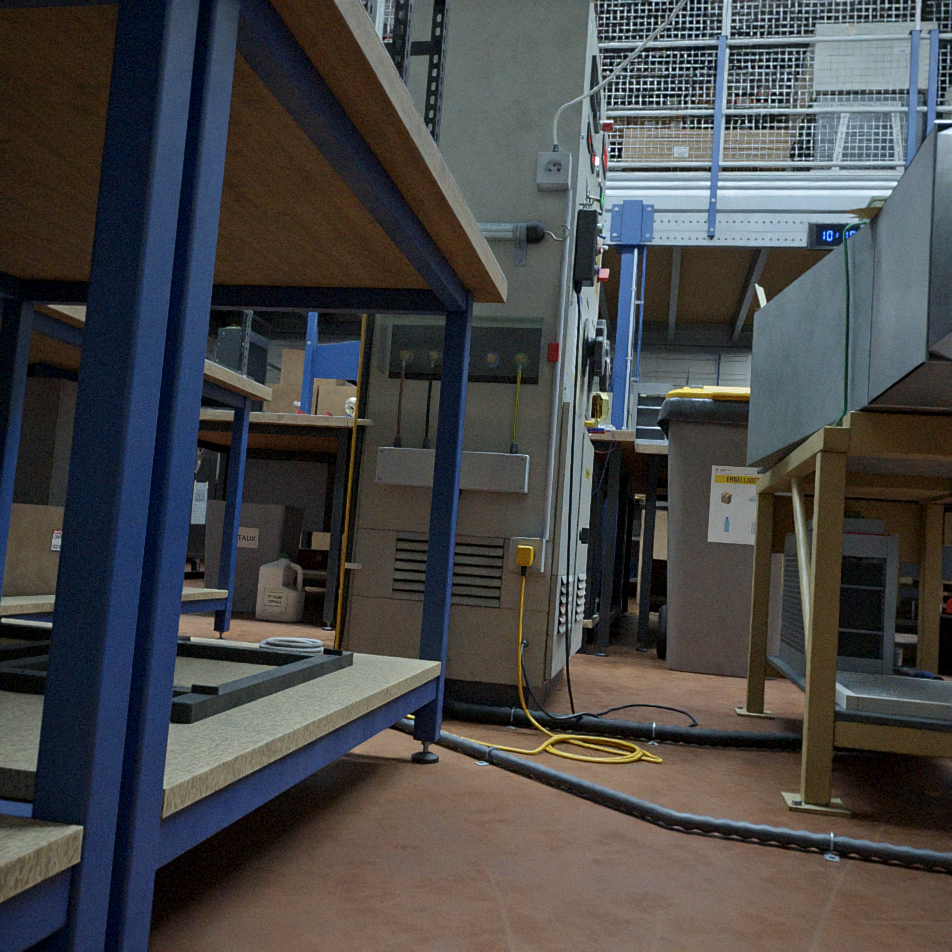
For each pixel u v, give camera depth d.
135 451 0.628
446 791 1.412
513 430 2.041
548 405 2.060
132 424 0.622
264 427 3.883
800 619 2.030
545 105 2.121
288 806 1.272
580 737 1.854
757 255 7.437
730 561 3.218
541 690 2.265
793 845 1.268
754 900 1.044
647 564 3.897
